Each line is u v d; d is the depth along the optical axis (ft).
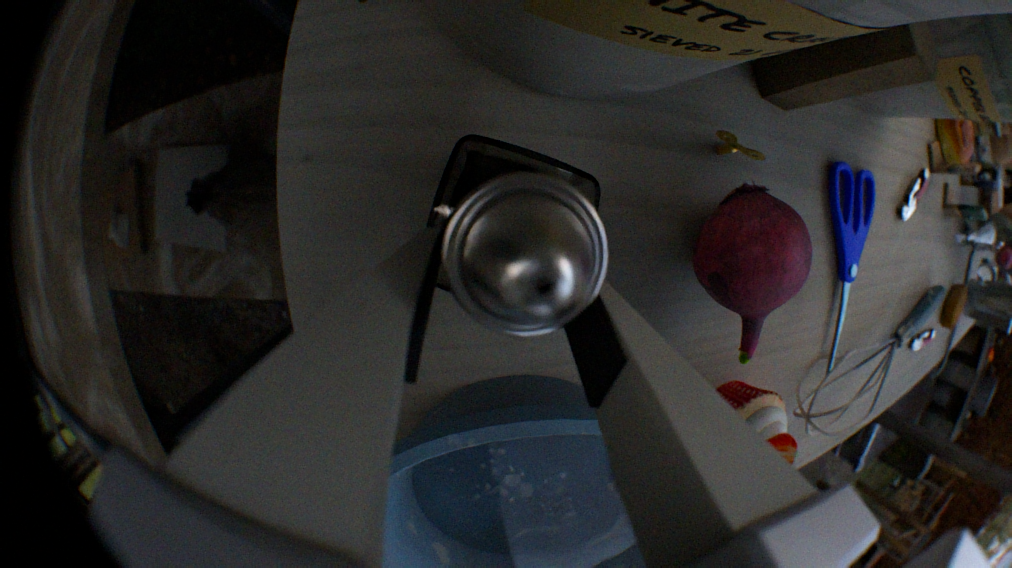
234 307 2.482
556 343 0.673
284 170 0.519
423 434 0.377
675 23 0.246
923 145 0.975
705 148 0.707
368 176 0.563
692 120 0.694
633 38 0.294
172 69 1.910
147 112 1.845
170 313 2.192
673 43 0.292
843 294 0.833
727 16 0.215
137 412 0.302
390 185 0.575
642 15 0.243
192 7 1.285
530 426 0.383
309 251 0.546
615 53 0.350
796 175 0.777
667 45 0.300
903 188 0.935
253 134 1.884
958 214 1.010
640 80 0.467
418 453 0.354
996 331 4.577
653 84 0.504
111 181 1.236
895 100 0.675
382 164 0.568
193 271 1.797
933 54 0.336
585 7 0.250
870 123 0.852
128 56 1.119
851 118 0.824
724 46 0.285
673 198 0.699
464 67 0.583
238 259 1.933
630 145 0.668
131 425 0.256
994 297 1.068
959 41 0.346
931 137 1.001
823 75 0.533
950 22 0.339
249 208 1.568
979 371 4.676
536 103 0.620
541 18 0.300
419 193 0.589
